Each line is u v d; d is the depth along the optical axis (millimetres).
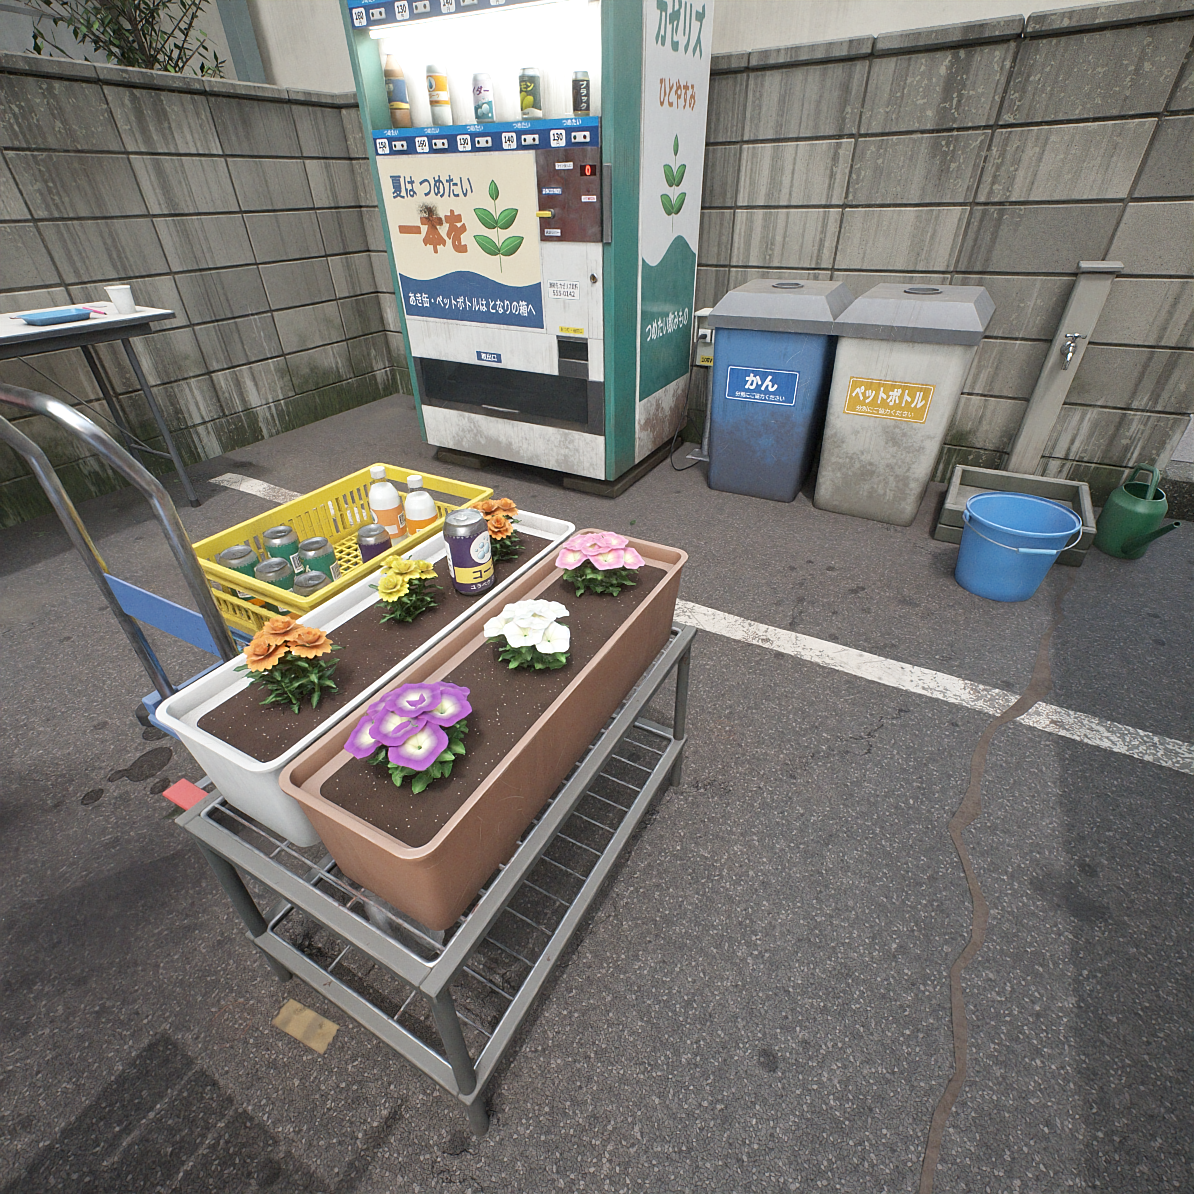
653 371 2471
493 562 1044
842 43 2078
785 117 2252
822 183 2291
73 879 1187
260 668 704
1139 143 1884
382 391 3761
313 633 735
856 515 2343
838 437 2231
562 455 2478
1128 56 1817
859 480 2271
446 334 2466
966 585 1919
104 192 2409
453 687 697
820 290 2156
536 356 2312
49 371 2401
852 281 2392
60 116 2258
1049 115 1941
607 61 1741
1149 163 1893
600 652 793
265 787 675
